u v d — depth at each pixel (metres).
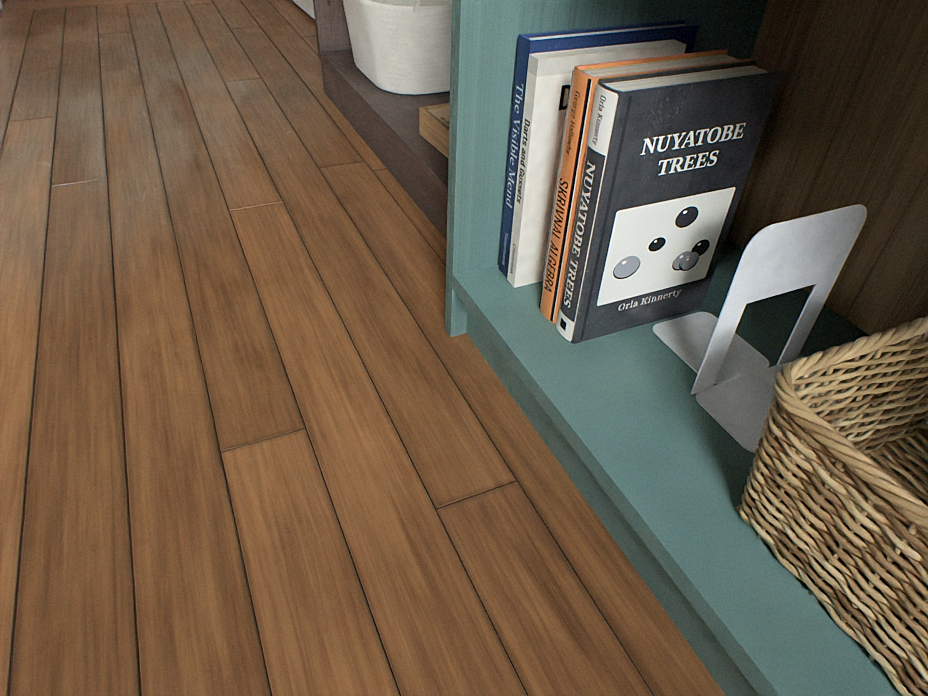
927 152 0.542
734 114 0.512
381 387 0.681
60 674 0.448
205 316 0.766
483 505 0.569
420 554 0.529
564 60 0.538
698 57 0.539
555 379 0.568
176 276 0.829
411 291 0.819
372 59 1.122
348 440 0.623
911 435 0.518
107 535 0.534
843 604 0.383
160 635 0.471
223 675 0.451
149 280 0.820
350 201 1.002
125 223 0.929
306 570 0.515
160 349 0.717
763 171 0.700
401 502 0.569
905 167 0.562
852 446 0.345
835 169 0.623
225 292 0.805
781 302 0.670
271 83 1.417
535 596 0.504
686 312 0.651
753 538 0.447
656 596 0.504
